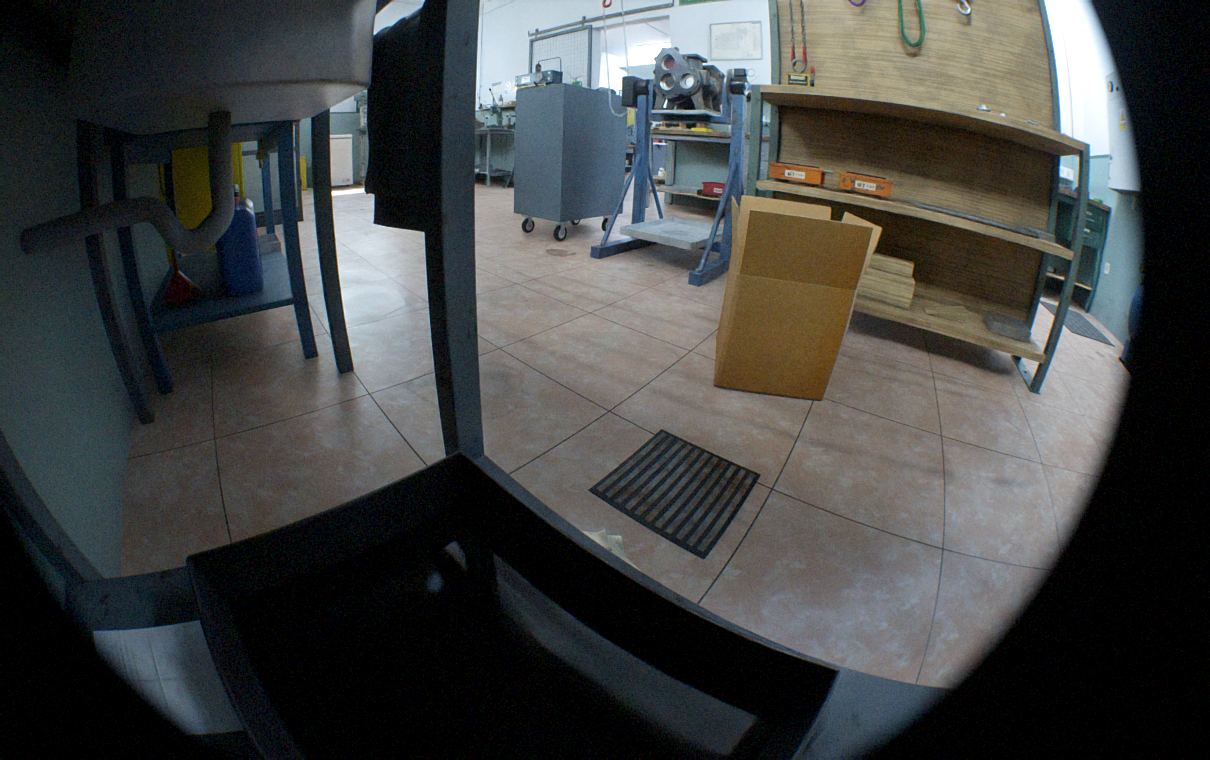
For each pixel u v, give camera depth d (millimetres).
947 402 657
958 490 380
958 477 411
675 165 4329
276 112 547
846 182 1129
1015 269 735
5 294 146
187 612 143
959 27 740
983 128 713
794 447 660
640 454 692
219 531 380
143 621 98
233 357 902
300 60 340
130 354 525
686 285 1689
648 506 561
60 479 164
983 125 683
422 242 2332
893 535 367
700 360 1052
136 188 865
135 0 182
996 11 567
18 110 156
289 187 854
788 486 559
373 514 296
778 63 1384
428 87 352
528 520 301
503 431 765
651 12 4150
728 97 1725
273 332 1086
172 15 222
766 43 3273
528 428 778
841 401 785
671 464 658
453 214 374
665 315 1369
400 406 819
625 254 2185
